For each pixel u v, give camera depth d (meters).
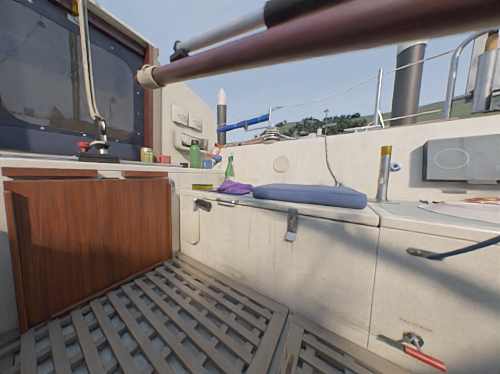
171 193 0.804
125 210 0.589
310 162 0.921
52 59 0.652
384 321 0.377
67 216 0.462
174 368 0.366
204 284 0.611
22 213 0.395
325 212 0.435
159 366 0.344
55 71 0.661
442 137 0.616
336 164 0.839
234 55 0.203
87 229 0.501
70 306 0.469
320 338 0.414
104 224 0.538
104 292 0.535
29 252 0.407
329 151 0.870
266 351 0.378
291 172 0.979
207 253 0.742
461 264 0.304
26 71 0.601
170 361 0.380
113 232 0.561
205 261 0.755
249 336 0.412
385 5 0.117
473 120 0.576
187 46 0.267
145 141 0.967
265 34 0.174
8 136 0.576
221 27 0.219
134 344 0.393
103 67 0.792
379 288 0.379
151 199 0.671
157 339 0.429
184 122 1.127
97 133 0.588
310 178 0.908
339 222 0.420
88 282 0.511
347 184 0.793
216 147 1.473
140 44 0.908
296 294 0.501
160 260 0.722
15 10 0.572
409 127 0.683
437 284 0.324
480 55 0.639
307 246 0.472
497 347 0.286
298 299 0.498
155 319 0.454
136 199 0.620
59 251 0.452
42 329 0.425
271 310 0.497
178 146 1.064
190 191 0.792
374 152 0.744
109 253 0.555
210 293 0.557
